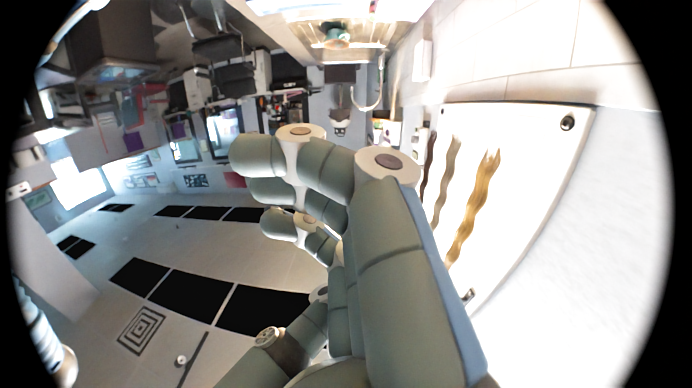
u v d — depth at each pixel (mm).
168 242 2318
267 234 118
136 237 2350
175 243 2312
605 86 58
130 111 1260
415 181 54
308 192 99
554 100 113
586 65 68
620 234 62
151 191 4155
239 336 1270
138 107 1261
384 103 1167
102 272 1525
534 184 152
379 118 1046
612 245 68
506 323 182
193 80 2335
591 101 74
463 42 250
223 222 2891
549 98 119
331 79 2187
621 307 51
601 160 78
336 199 71
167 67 1933
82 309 949
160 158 3544
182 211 3228
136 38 475
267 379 62
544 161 135
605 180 76
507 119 185
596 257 82
